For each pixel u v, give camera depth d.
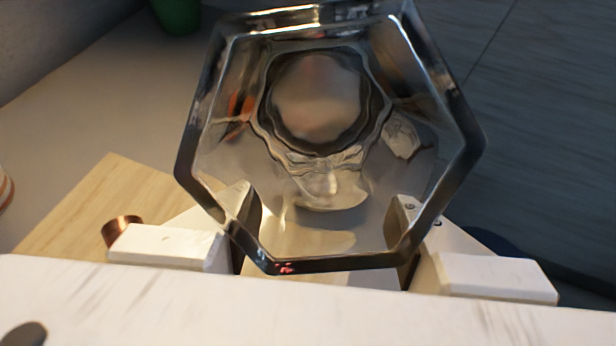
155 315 0.054
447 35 0.684
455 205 1.103
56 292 0.057
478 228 0.799
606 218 0.907
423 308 0.057
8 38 0.523
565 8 0.575
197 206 0.095
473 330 0.054
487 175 0.946
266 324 0.053
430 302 0.058
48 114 0.531
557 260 1.131
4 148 0.485
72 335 0.051
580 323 0.056
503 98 0.746
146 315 0.054
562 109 0.716
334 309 0.056
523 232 1.082
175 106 0.567
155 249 0.073
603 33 0.583
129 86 0.586
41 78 0.597
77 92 0.566
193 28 0.689
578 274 1.144
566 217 0.960
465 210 1.104
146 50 0.651
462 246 0.084
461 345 0.052
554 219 0.984
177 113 0.557
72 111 0.539
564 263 1.130
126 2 0.717
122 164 0.486
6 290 0.057
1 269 0.061
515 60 0.673
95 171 0.475
